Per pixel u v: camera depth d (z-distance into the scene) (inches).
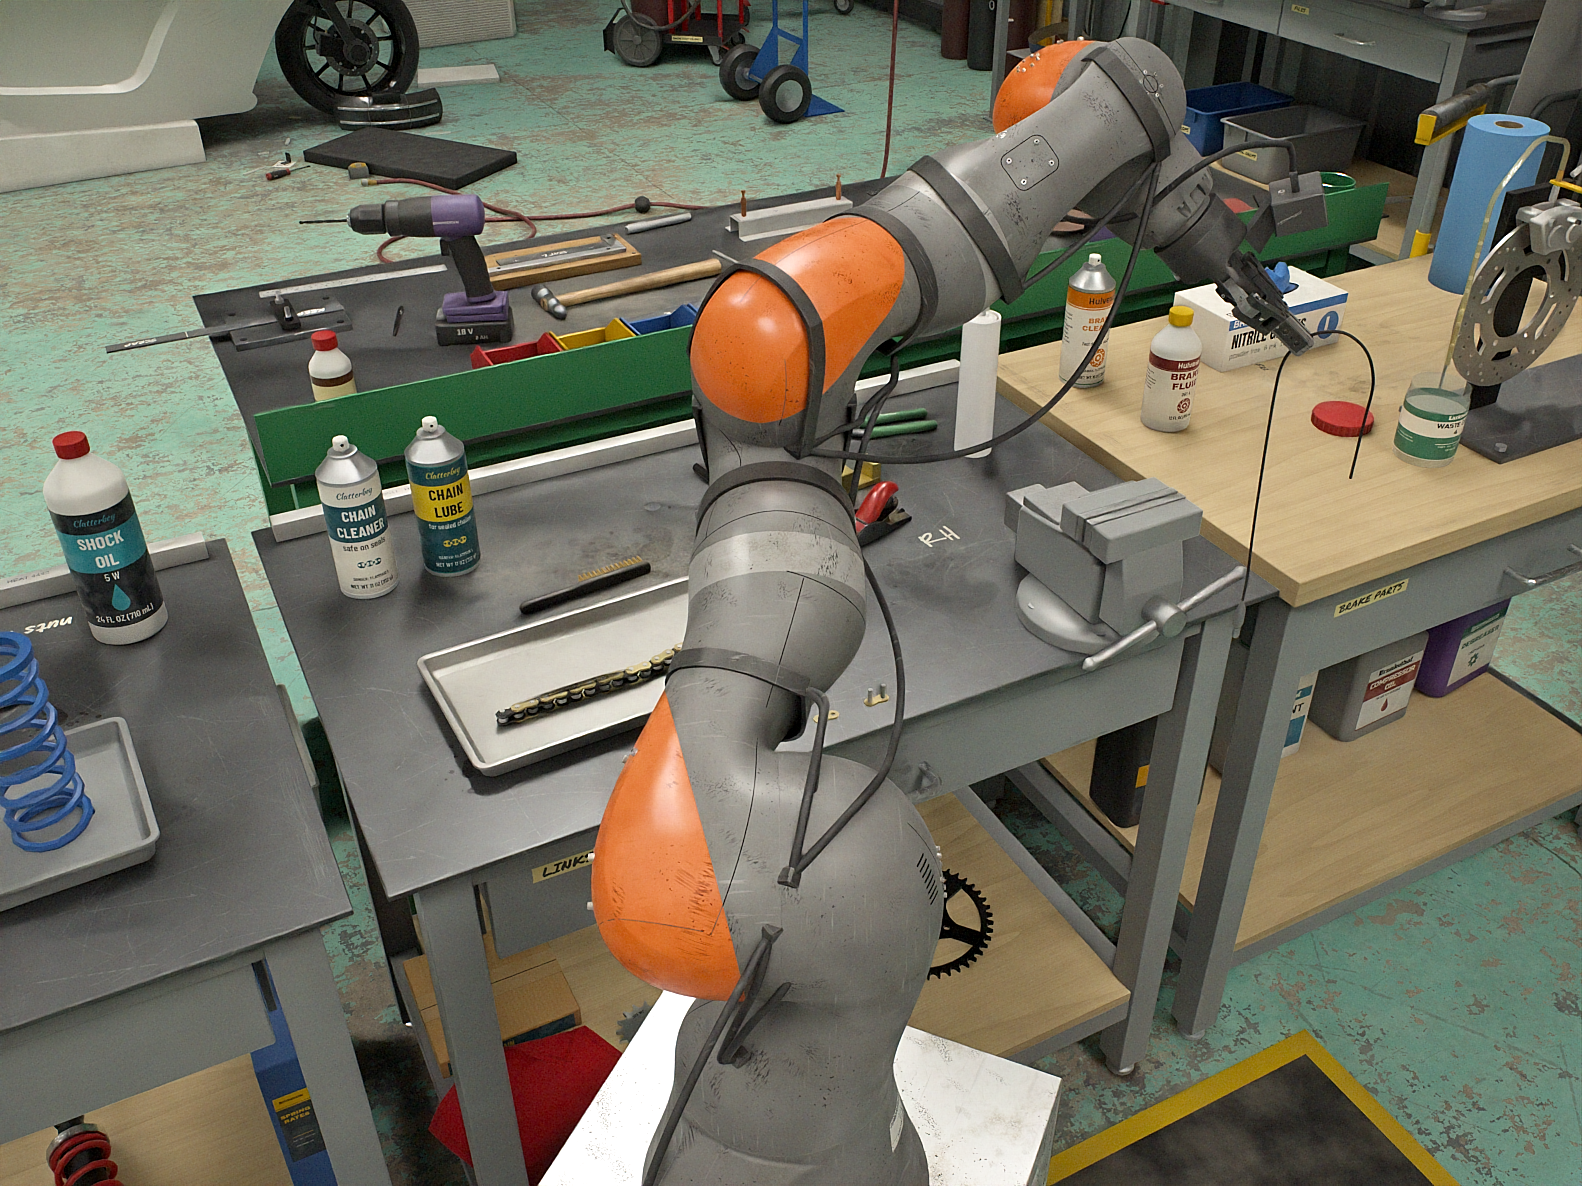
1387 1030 88.22
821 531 41.27
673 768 37.70
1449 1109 83.51
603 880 37.35
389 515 70.98
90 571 59.59
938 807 93.48
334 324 89.39
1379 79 209.04
